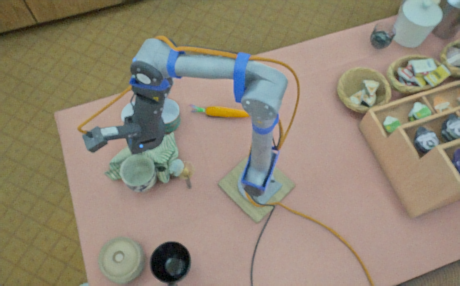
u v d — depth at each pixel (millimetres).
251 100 645
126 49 2225
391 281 988
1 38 2245
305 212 1062
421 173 949
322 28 2314
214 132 1163
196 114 1188
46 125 2007
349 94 1222
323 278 989
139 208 1060
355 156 1136
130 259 946
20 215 1803
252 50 2236
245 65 636
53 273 1696
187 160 1123
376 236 1037
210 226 1041
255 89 647
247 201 1063
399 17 1265
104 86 2115
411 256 1016
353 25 2328
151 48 704
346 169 1118
